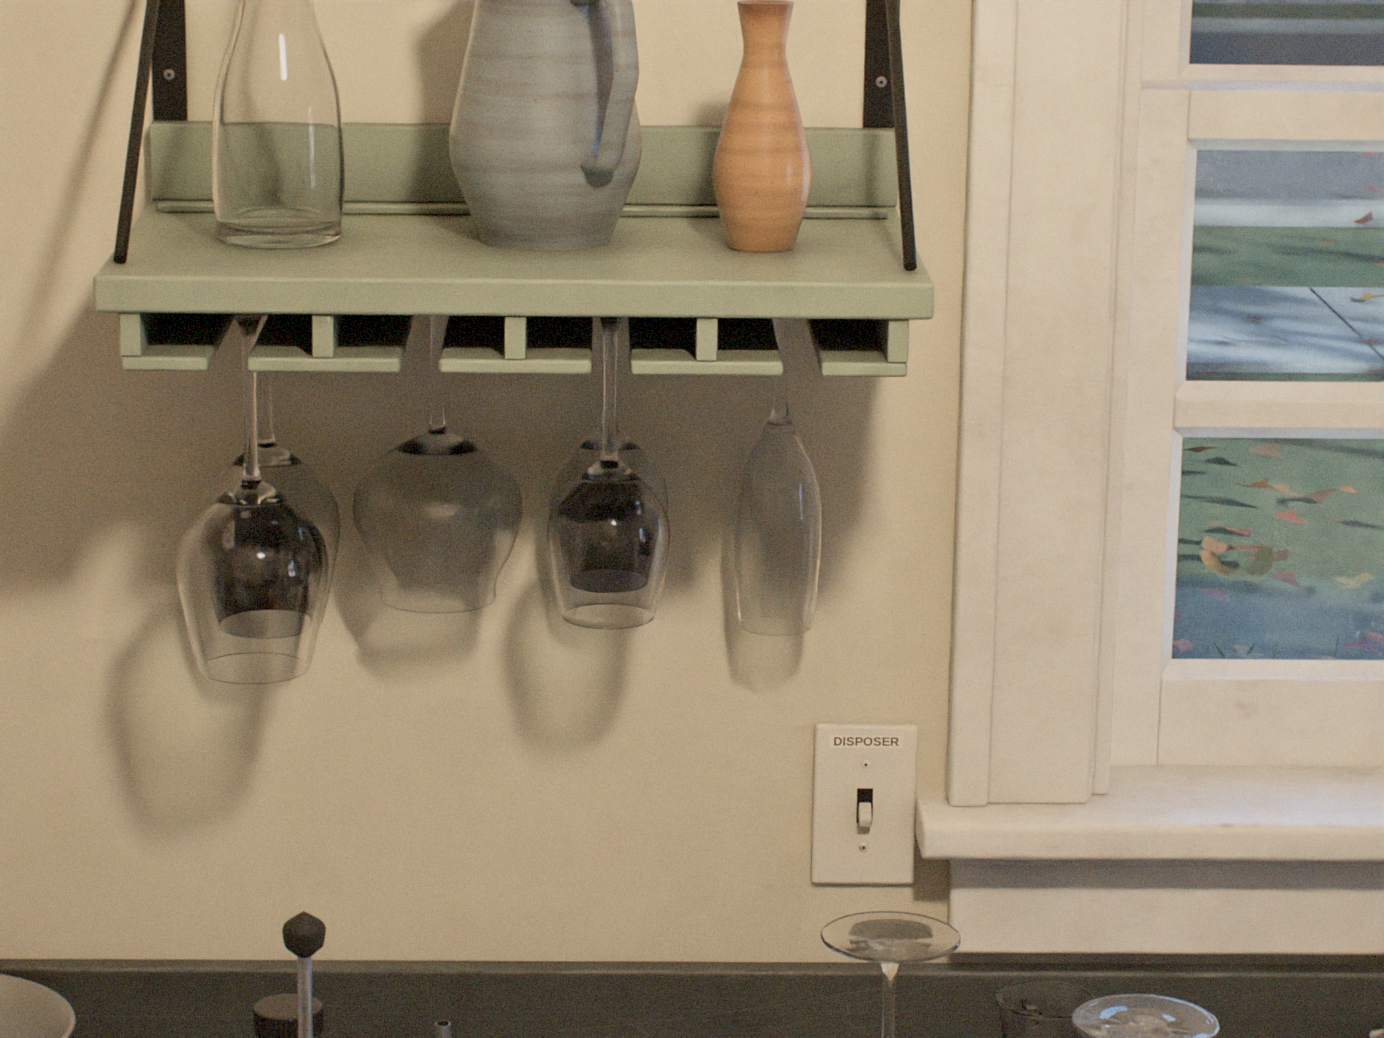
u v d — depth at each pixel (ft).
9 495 7.642
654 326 6.982
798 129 6.879
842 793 7.831
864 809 7.820
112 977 7.847
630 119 6.901
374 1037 7.896
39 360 7.570
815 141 7.430
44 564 7.683
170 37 7.392
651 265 6.763
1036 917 7.873
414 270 6.678
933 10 7.426
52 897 7.873
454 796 7.835
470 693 7.776
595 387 7.611
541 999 7.882
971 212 7.453
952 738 7.745
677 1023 7.903
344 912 7.897
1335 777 8.023
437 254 6.848
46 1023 7.672
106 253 7.516
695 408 7.628
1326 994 7.920
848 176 7.450
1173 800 7.851
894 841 7.861
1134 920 7.880
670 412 7.629
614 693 7.784
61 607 7.707
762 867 7.892
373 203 7.431
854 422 7.643
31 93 7.428
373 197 7.439
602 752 7.817
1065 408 7.588
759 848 7.881
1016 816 7.732
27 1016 7.718
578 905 7.905
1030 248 7.500
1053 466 7.620
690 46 7.433
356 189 7.434
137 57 7.414
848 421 7.642
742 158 6.850
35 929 7.891
